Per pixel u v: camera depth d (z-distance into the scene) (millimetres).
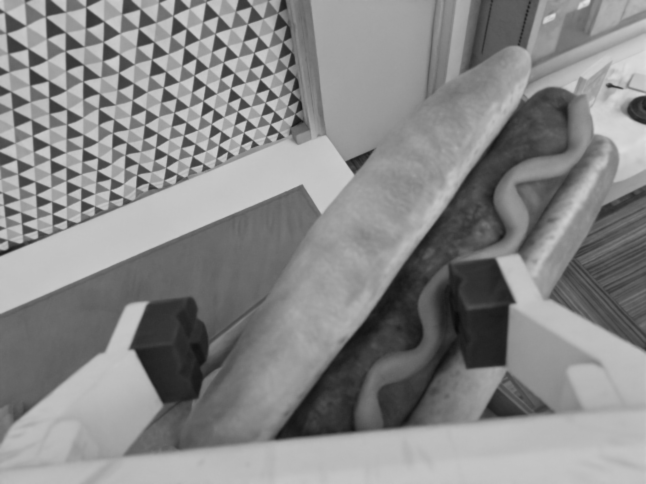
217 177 995
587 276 1765
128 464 76
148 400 114
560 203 145
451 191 135
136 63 793
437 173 132
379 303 130
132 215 963
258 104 951
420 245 138
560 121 144
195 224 938
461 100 143
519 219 131
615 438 67
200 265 888
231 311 835
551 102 148
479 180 140
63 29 714
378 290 121
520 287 104
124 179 942
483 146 143
